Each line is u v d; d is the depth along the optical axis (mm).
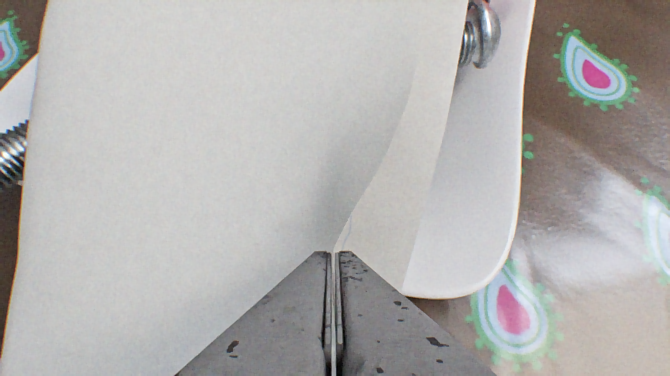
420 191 139
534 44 249
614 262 182
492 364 162
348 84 132
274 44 137
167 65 130
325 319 74
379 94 126
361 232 140
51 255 126
